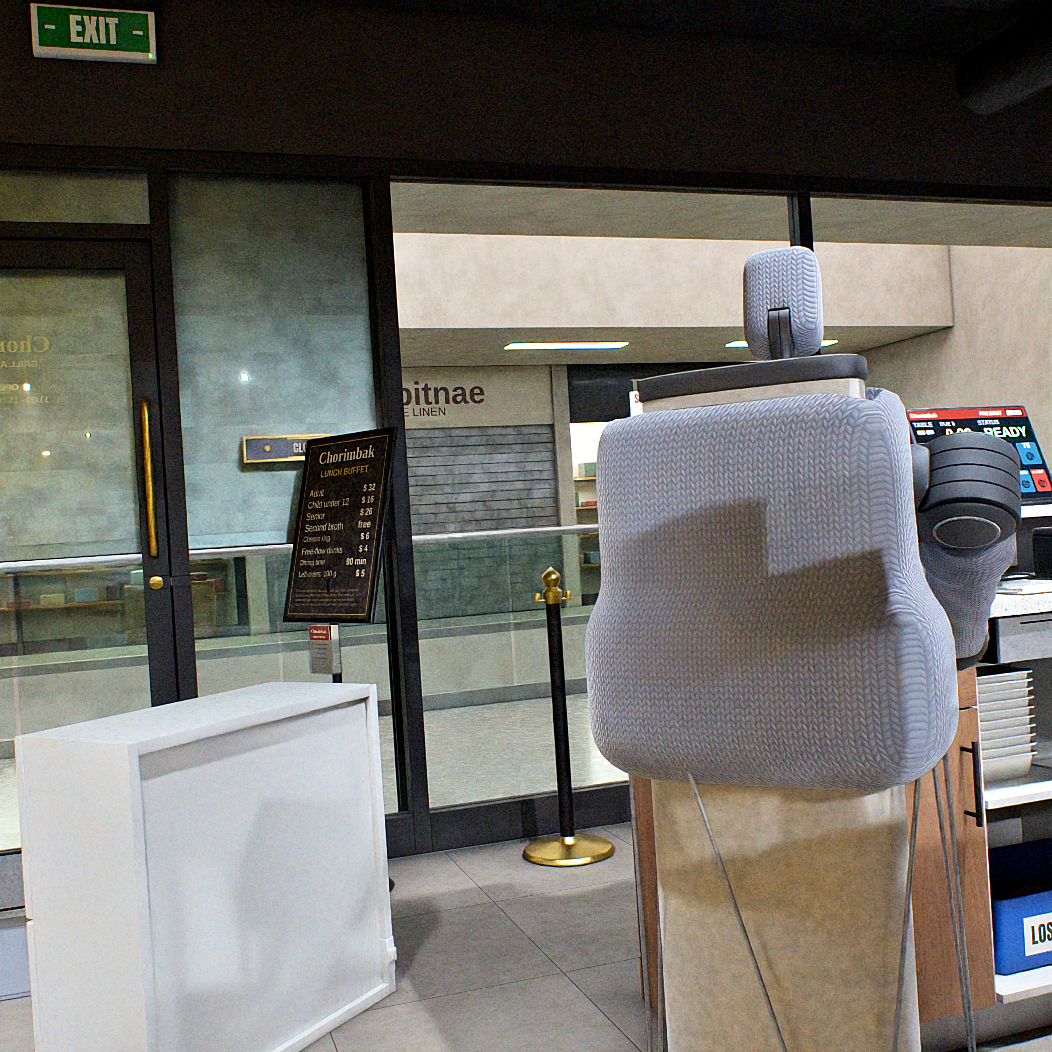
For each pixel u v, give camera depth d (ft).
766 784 4.418
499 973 9.326
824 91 14.859
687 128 14.213
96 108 12.016
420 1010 8.696
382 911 9.051
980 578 5.233
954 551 5.112
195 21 12.359
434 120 13.182
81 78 11.975
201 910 7.492
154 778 7.224
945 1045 7.493
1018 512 4.782
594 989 8.883
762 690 4.320
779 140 14.626
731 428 4.433
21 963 10.178
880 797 4.388
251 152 12.528
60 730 7.718
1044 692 9.287
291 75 12.674
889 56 15.195
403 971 9.498
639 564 4.612
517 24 13.534
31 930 7.537
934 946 7.250
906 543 4.272
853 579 4.211
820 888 4.445
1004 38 13.533
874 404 4.248
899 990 4.268
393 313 13.007
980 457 4.815
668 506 4.544
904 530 4.266
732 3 13.500
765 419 4.375
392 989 9.073
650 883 8.359
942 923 7.273
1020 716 7.999
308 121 12.721
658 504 4.564
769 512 4.351
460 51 13.302
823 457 4.253
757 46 14.559
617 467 4.661
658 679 4.522
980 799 7.215
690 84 14.242
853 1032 4.408
